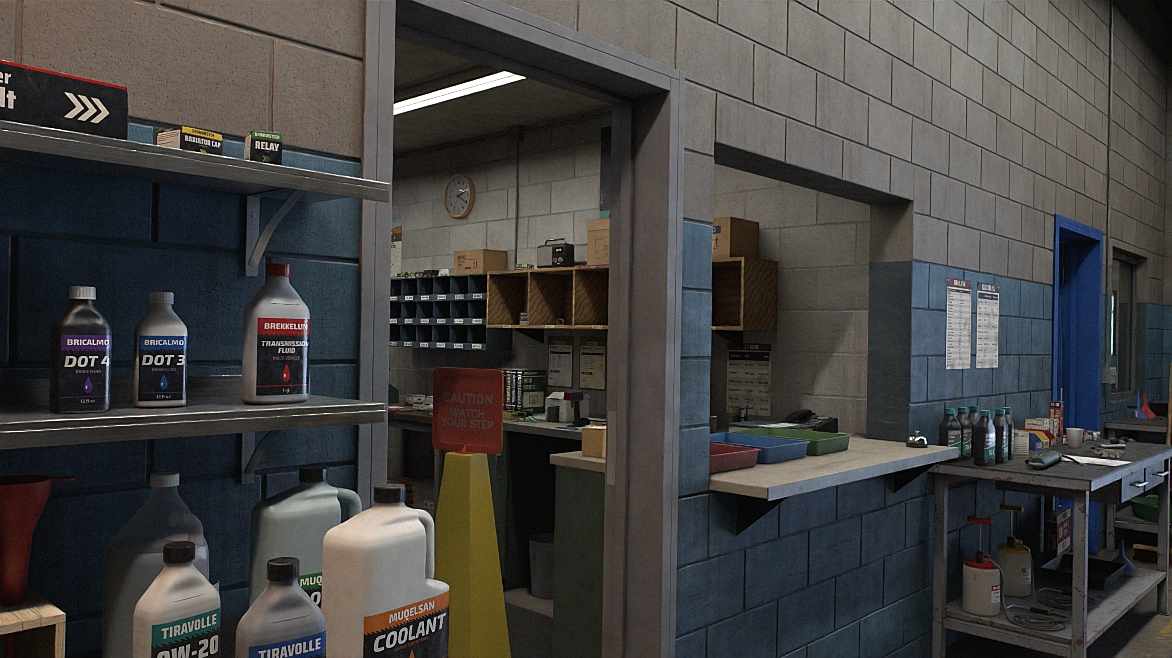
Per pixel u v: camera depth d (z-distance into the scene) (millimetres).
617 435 2580
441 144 6230
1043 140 4998
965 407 3937
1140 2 6671
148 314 1336
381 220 1794
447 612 1342
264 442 1556
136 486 1472
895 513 3616
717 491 2699
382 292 1798
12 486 1186
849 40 3283
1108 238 5997
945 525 3831
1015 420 4689
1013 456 4037
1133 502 6044
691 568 2598
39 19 1358
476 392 2653
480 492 2638
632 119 2566
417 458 6369
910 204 3724
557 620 3105
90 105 1246
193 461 1536
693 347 2594
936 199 3889
